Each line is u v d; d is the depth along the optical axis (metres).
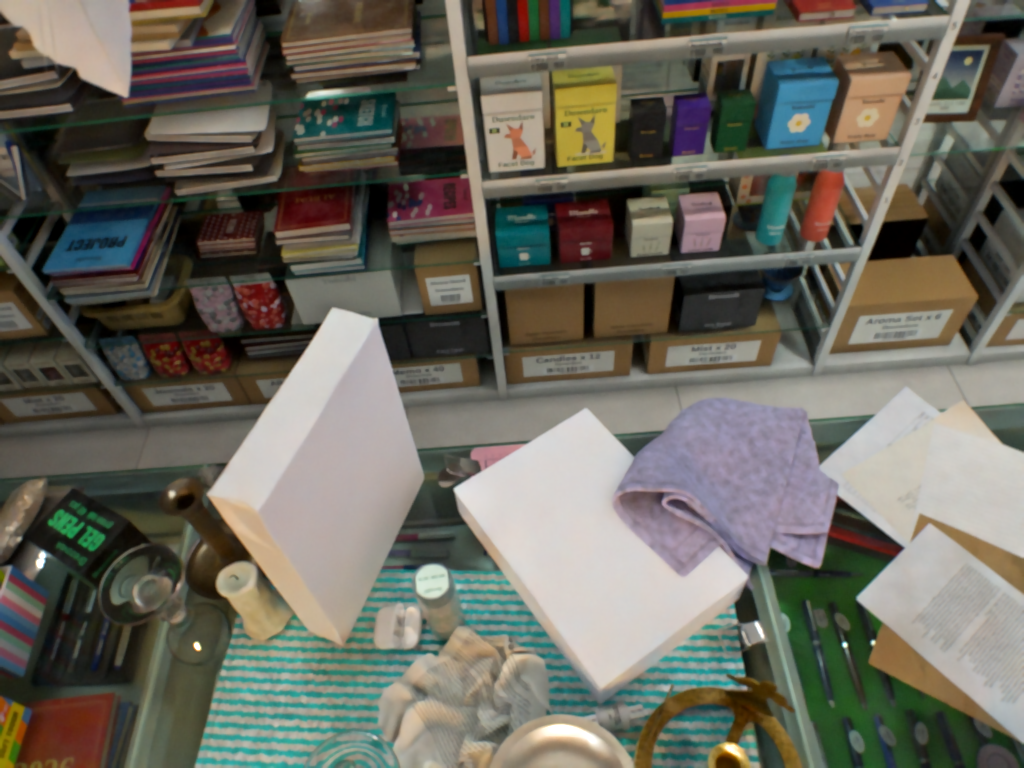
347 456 0.762
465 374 2.115
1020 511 0.893
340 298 1.838
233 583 0.806
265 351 2.053
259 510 0.625
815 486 0.917
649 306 1.919
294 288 1.804
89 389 2.109
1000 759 0.729
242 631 0.881
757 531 0.881
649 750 0.749
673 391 2.147
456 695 0.811
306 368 0.724
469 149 1.503
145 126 1.581
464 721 0.788
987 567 0.853
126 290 1.731
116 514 0.873
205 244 1.801
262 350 2.045
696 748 0.761
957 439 0.965
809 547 0.888
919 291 1.986
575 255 1.778
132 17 1.269
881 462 0.955
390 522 0.913
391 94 1.593
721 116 1.492
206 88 1.420
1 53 1.405
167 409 2.193
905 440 0.973
